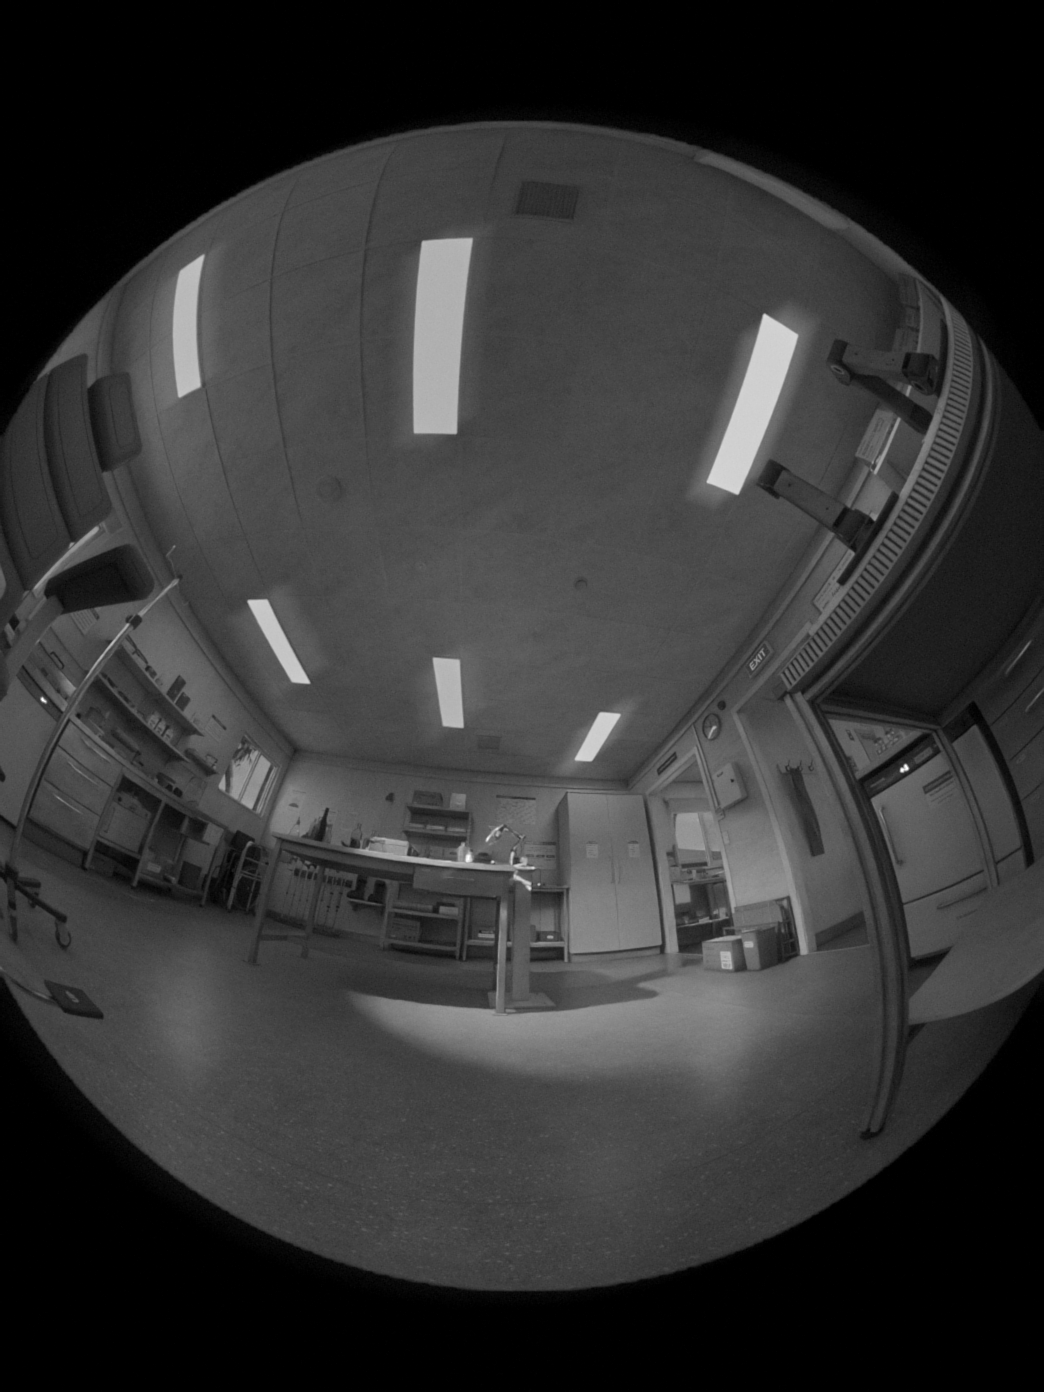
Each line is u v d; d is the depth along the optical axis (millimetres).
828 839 1941
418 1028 868
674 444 1386
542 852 4075
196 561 1831
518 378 1169
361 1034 701
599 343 990
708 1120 250
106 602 202
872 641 336
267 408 1092
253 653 2768
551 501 1739
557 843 4189
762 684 2276
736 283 523
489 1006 1278
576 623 2508
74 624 911
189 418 931
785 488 494
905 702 509
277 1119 169
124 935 493
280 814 3813
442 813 4114
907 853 625
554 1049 759
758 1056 437
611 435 1394
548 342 1006
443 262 606
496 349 1040
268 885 1333
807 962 1135
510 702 3355
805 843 1917
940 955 321
